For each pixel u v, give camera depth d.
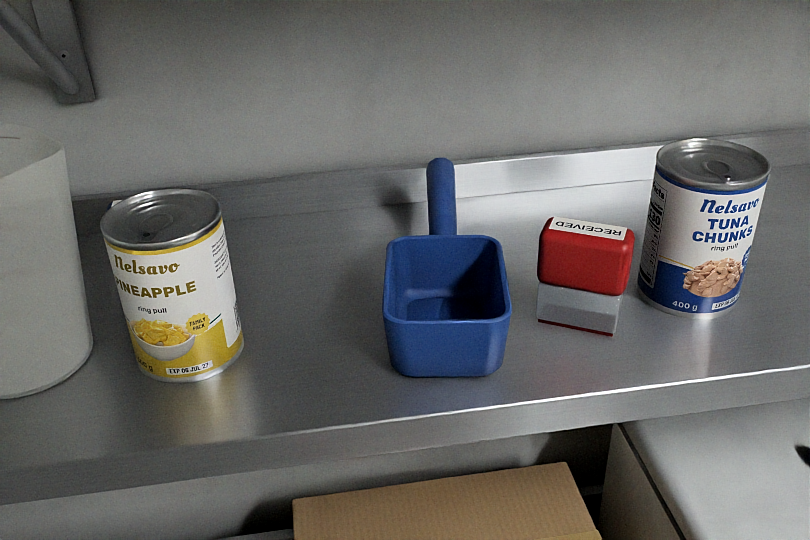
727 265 0.559
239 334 0.559
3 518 0.900
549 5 0.683
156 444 0.490
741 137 0.767
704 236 0.546
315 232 0.706
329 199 0.732
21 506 0.894
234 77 0.674
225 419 0.507
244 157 0.714
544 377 0.533
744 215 0.539
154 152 0.698
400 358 0.523
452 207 0.624
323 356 0.558
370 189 0.733
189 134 0.695
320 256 0.671
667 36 0.715
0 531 0.910
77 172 0.697
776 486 0.728
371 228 0.709
